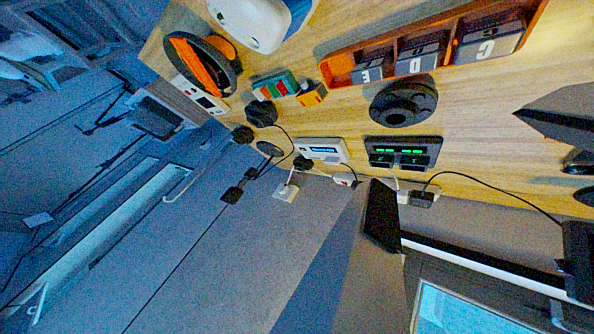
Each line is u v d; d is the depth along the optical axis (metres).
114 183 2.042
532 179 0.258
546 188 0.264
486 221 0.359
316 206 0.568
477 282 0.423
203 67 0.220
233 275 0.529
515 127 0.193
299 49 0.203
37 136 2.102
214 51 0.199
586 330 0.305
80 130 2.144
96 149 2.497
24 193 2.107
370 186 0.061
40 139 2.122
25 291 1.138
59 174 2.284
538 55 0.133
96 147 2.493
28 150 2.073
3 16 0.985
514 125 0.192
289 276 0.456
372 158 0.318
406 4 0.134
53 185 2.263
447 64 0.145
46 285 1.159
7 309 1.097
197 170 1.200
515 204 0.336
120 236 1.424
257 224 0.626
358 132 0.310
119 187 2.082
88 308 0.719
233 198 0.465
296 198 0.629
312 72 0.227
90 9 1.322
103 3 1.215
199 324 0.474
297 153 0.520
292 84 0.245
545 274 0.279
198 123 1.409
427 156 0.272
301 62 0.219
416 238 0.385
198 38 0.191
